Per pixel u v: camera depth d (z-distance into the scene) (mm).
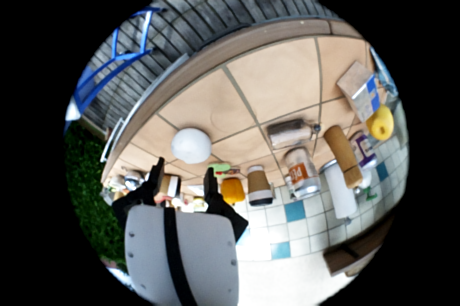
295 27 61
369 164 176
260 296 318
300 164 237
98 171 1023
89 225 493
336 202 340
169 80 108
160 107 138
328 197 445
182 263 53
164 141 199
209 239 81
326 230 378
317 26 52
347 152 169
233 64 105
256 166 322
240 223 122
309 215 456
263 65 107
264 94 142
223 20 466
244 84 128
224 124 183
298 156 247
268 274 400
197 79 116
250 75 118
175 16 349
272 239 482
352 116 174
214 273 58
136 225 61
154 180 106
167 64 698
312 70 106
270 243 476
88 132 930
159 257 51
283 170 390
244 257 487
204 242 77
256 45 86
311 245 377
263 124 192
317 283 235
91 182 853
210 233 87
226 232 94
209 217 100
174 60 686
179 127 176
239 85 128
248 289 375
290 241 437
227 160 285
